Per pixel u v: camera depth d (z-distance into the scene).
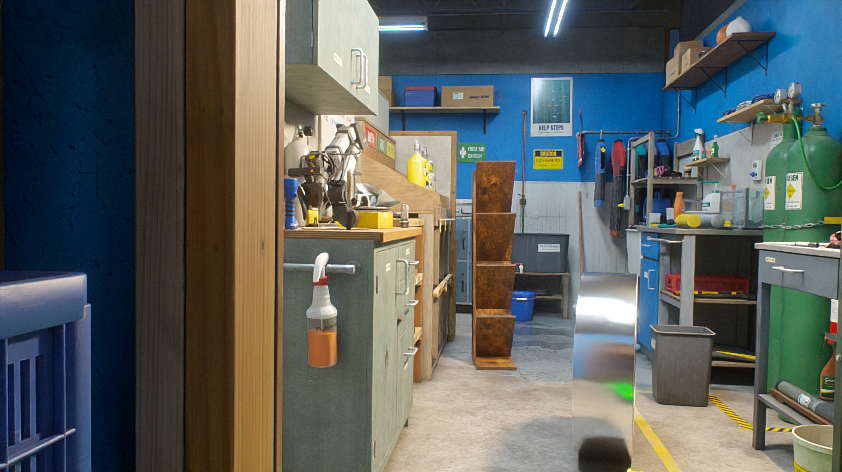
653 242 4.292
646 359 4.435
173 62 0.471
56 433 0.359
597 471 2.454
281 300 0.583
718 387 3.716
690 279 3.661
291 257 1.985
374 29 2.809
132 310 0.577
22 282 0.325
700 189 5.236
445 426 2.955
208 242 0.473
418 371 3.729
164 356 0.480
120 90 0.571
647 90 6.602
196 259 0.475
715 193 4.495
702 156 4.925
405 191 3.759
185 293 0.481
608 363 2.289
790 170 3.076
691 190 5.548
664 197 6.150
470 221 6.407
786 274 2.428
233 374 0.476
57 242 0.583
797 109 3.281
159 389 0.482
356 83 2.391
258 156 0.515
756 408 2.711
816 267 2.201
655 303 4.210
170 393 0.481
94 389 0.584
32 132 0.582
